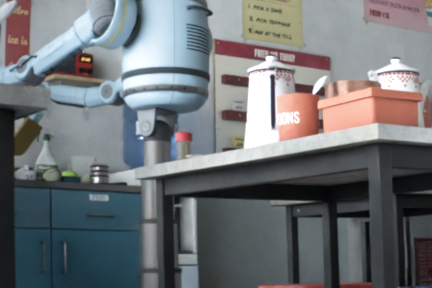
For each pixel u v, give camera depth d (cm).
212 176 196.0
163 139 333.4
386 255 156.2
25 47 416.5
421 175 219.7
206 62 337.0
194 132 473.0
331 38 546.8
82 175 407.8
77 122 429.2
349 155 165.0
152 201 327.4
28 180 362.9
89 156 409.6
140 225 327.8
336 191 241.3
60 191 372.2
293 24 528.8
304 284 297.2
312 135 166.9
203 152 474.7
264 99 194.4
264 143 191.8
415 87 203.7
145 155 333.2
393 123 164.2
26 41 417.3
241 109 490.2
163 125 334.6
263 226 492.0
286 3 527.7
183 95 326.4
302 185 238.1
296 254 316.5
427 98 585.1
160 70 323.5
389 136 156.1
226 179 192.1
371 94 161.6
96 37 323.7
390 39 579.9
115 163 439.5
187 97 327.7
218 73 487.4
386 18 580.3
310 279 507.2
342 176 221.4
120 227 388.3
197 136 473.8
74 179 385.7
